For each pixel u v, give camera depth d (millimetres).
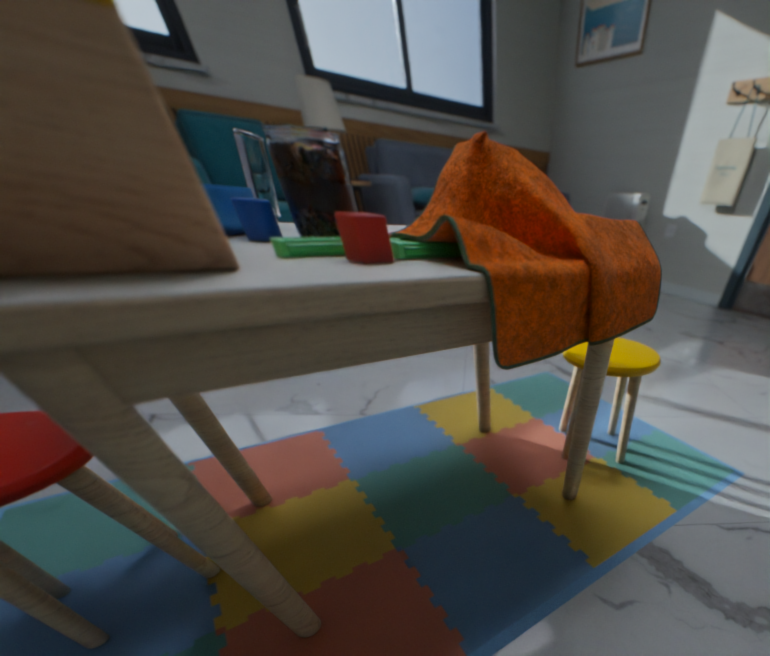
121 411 274
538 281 378
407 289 307
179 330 235
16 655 519
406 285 305
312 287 267
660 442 1107
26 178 206
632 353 844
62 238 226
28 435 447
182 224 252
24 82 190
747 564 755
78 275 239
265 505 785
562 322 431
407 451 980
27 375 230
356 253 340
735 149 2221
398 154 2453
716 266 2636
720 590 698
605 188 3033
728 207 2428
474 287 343
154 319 225
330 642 564
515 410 1206
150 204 239
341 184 396
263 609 599
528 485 901
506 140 3024
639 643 603
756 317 2554
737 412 1323
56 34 188
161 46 1856
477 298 352
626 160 2807
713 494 930
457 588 655
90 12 189
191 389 297
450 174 440
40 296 201
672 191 2650
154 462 302
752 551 784
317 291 269
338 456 941
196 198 249
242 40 1954
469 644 576
